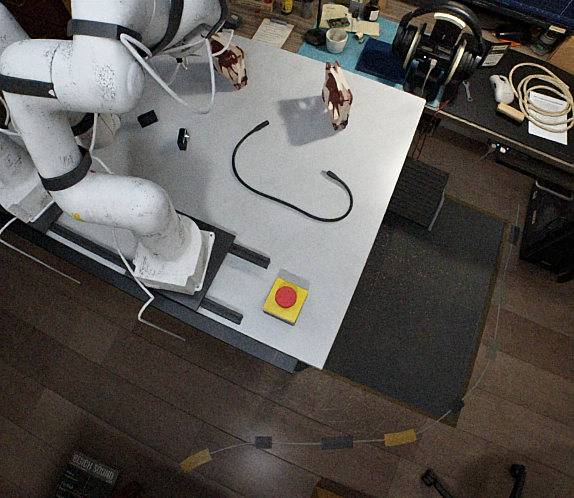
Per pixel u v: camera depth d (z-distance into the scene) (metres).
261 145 0.914
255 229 0.838
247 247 0.824
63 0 1.701
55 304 1.628
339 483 1.391
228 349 1.571
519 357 1.554
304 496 1.375
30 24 1.926
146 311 1.622
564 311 1.623
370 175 0.887
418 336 1.590
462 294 1.653
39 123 0.433
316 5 1.251
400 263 1.702
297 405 1.495
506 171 1.877
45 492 1.364
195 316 0.775
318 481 1.394
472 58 0.958
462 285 1.667
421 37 0.985
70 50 0.370
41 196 0.792
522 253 1.677
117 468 1.399
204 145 0.914
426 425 1.464
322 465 1.415
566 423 1.457
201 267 0.746
